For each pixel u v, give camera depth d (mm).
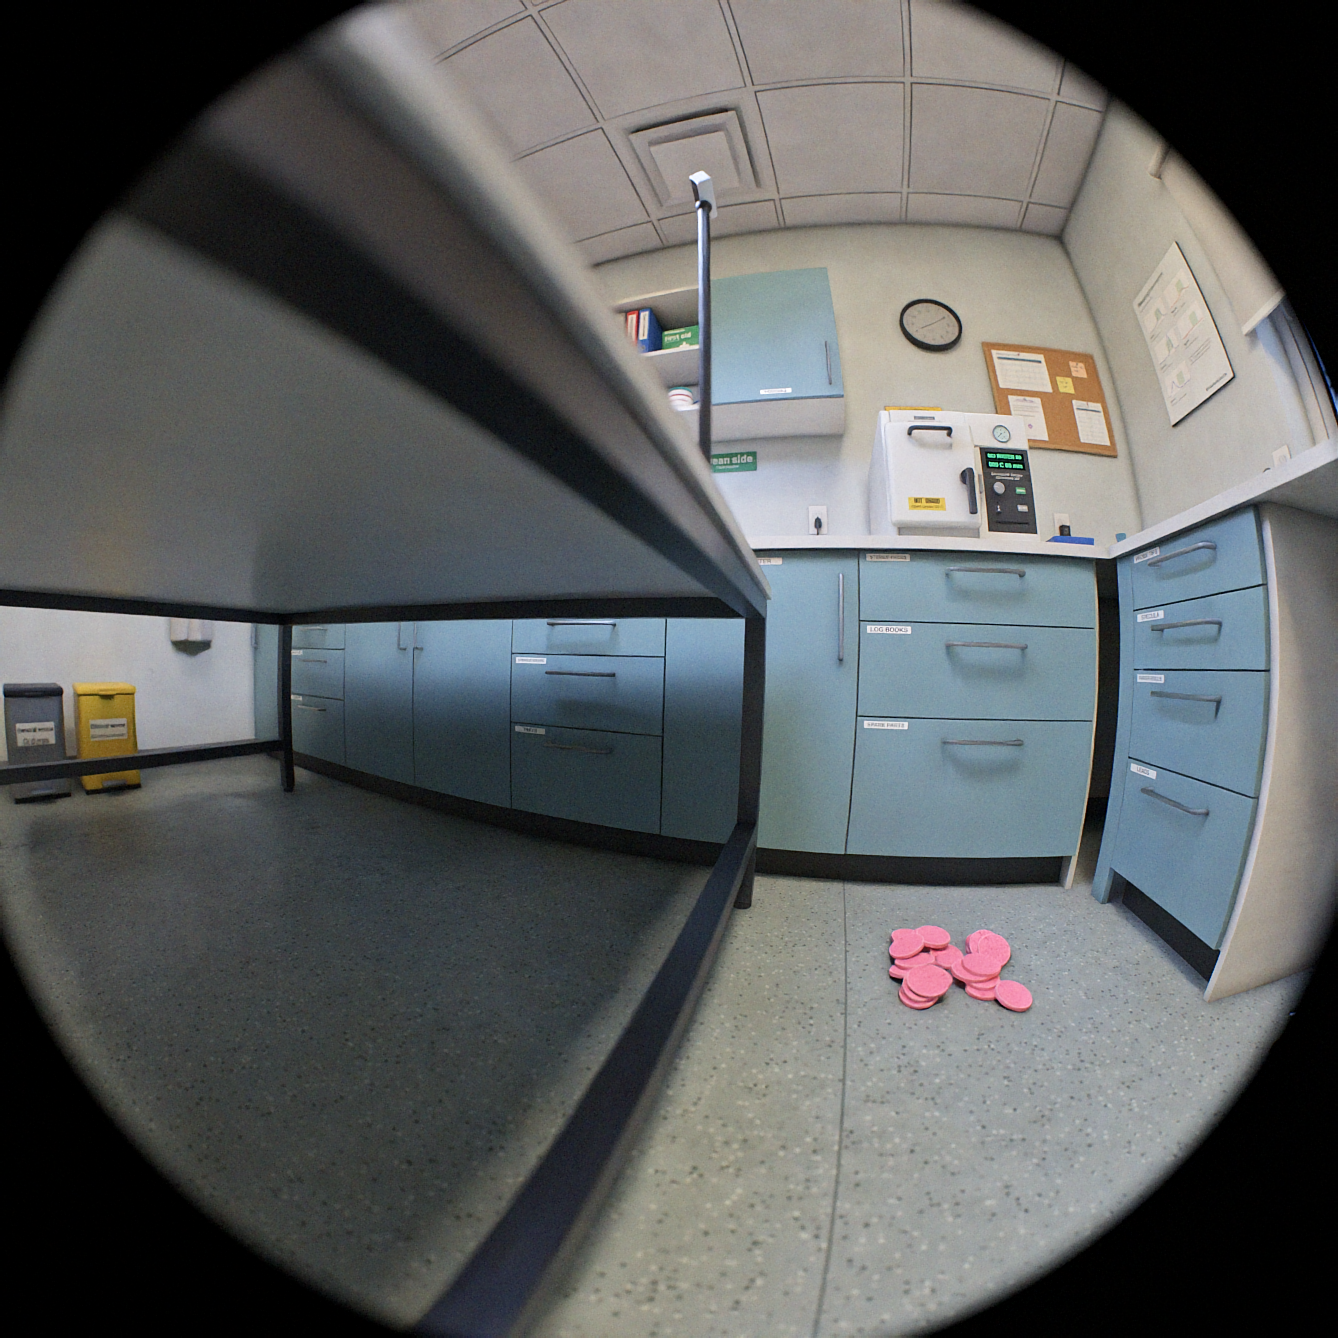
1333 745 306
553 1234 163
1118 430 1346
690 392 1750
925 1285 165
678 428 316
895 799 1099
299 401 213
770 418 1677
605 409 224
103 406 144
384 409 242
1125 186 728
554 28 731
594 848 1431
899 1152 354
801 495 1808
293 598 1124
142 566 560
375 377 206
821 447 1780
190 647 1686
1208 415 813
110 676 1272
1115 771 872
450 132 79
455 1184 307
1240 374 610
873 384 1704
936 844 1059
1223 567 497
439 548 624
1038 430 1466
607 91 1049
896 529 1175
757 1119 445
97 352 103
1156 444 1141
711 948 570
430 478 364
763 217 1740
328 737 1787
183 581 745
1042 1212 197
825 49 780
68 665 1064
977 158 1092
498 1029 601
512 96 1022
